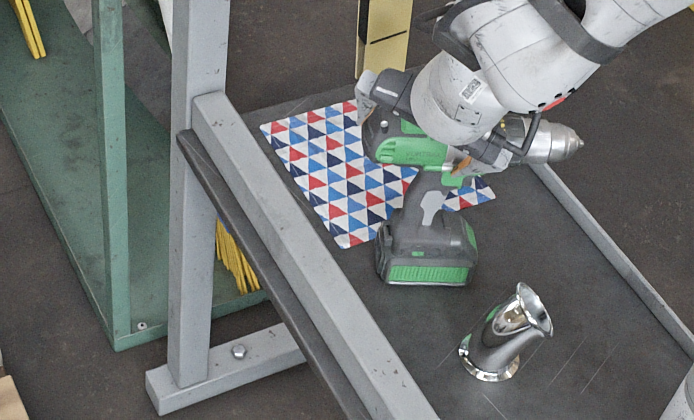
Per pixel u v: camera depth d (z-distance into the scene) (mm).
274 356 1867
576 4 807
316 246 1214
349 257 1275
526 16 766
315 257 1204
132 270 2000
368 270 1266
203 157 1349
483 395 1175
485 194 1364
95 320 1931
